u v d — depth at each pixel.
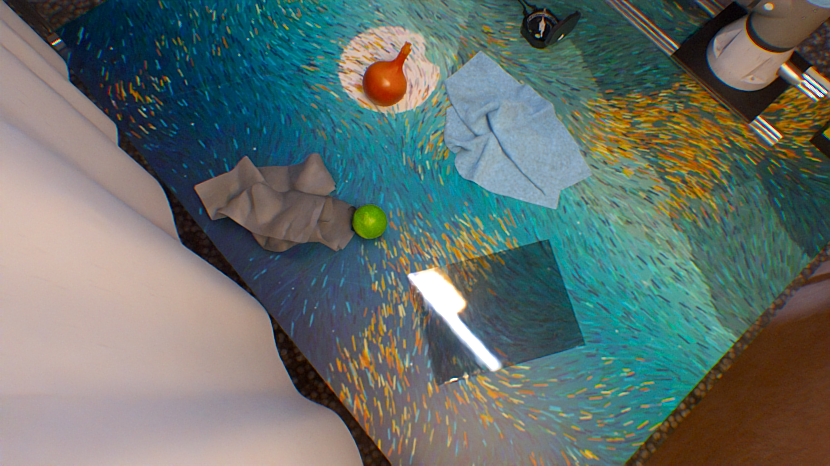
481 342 0.804
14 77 0.514
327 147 0.889
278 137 0.891
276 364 0.728
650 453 1.545
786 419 1.190
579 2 1.001
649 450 1.547
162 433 0.228
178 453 0.220
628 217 0.876
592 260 0.851
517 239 0.856
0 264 0.236
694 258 0.860
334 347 0.793
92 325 0.281
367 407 0.770
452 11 0.982
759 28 0.841
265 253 0.831
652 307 0.833
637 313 0.829
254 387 0.525
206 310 0.515
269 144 0.886
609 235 0.865
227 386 0.435
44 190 0.304
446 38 0.964
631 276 0.846
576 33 0.980
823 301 1.516
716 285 0.848
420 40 0.960
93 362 0.251
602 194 0.886
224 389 0.418
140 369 0.297
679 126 0.931
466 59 0.953
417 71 0.941
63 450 0.160
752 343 1.643
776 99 0.956
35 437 0.158
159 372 0.320
